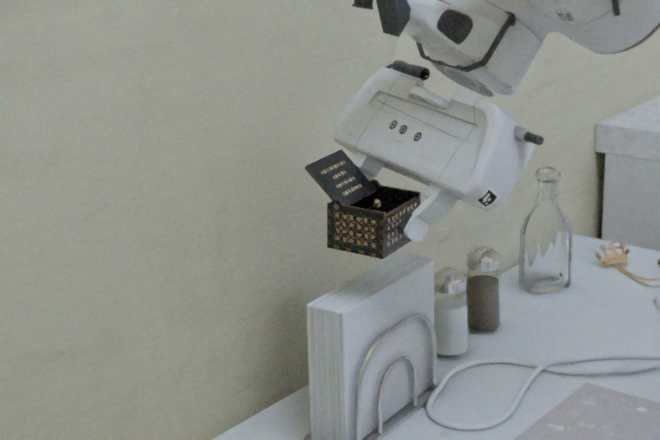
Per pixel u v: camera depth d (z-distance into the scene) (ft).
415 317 3.411
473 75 3.155
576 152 5.019
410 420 3.445
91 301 3.019
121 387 3.155
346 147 3.445
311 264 3.712
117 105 2.973
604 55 5.068
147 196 3.109
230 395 3.514
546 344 3.918
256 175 3.434
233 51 3.269
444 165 3.060
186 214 3.235
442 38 3.058
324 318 3.170
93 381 3.072
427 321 3.480
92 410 3.087
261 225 3.490
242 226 3.425
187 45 3.127
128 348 3.151
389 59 3.848
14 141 2.747
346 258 3.853
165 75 3.084
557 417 3.431
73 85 2.853
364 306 3.212
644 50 5.377
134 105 3.018
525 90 4.584
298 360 3.746
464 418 3.448
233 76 3.286
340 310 3.149
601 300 4.261
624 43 3.006
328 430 3.272
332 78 3.633
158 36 3.041
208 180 3.280
